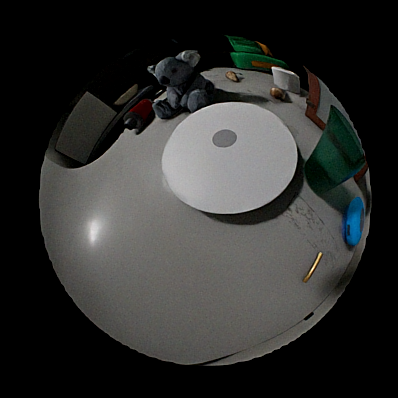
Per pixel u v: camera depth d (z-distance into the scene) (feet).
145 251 0.622
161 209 0.656
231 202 0.433
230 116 0.526
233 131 0.496
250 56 0.414
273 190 0.387
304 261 0.340
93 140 1.284
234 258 0.470
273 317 0.286
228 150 0.483
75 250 0.412
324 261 0.277
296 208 0.417
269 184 0.396
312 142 0.417
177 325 0.381
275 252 0.413
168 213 0.633
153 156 0.793
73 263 0.305
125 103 1.375
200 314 0.424
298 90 0.422
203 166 0.507
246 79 0.724
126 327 0.211
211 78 0.923
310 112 0.354
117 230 0.704
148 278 0.550
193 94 0.549
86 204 0.765
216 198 0.456
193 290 0.487
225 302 0.420
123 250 0.634
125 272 0.554
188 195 0.501
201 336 0.325
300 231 0.388
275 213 0.451
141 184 0.770
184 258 0.547
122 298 0.420
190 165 0.532
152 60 2.684
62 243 0.286
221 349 0.206
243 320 0.346
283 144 0.400
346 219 0.237
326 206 0.345
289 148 0.387
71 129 0.528
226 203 0.439
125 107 1.285
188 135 0.586
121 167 0.963
